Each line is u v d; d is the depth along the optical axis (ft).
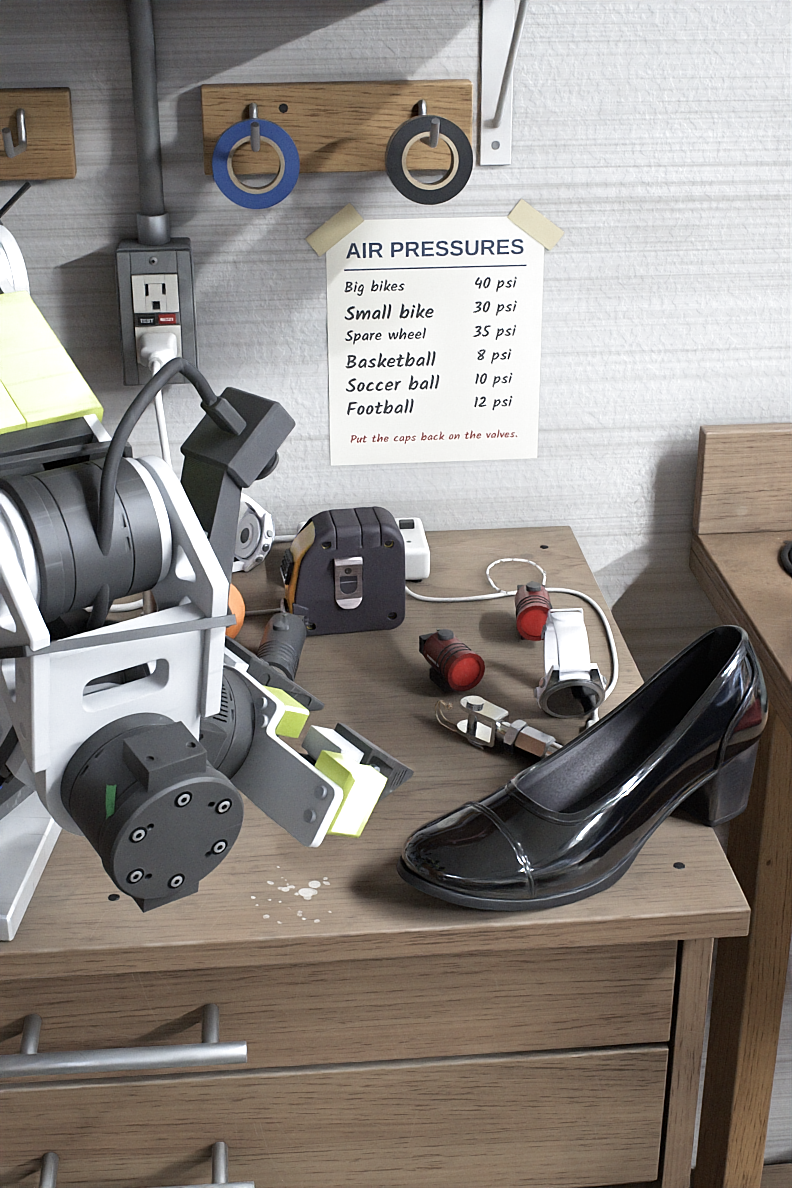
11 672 2.051
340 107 4.049
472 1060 3.254
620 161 4.228
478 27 4.058
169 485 2.100
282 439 2.297
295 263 4.264
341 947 2.983
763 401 4.540
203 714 2.174
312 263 4.268
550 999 3.200
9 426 2.121
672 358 4.464
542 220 4.270
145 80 3.963
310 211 4.211
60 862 3.172
